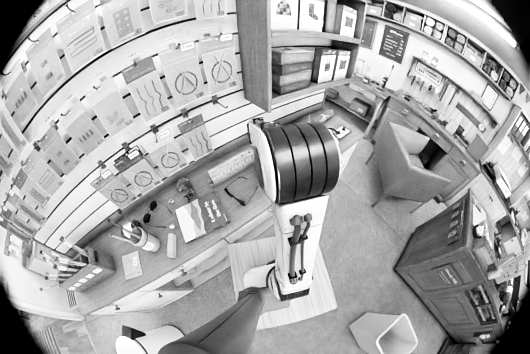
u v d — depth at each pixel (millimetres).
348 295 1048
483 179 735
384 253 1233
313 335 860
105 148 400
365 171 1854
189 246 570
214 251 690
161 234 593
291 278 186
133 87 312
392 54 1418
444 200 1326
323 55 583
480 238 308
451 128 1020
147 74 316
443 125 1166
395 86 1712
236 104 694
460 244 443
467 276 340
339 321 911
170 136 515
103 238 541
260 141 120
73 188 348
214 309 1017
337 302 1023
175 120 555
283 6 321
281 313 453
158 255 535
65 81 152
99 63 216
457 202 715
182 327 872
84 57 143
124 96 357
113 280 424
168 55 321
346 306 988
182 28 322
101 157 403
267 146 111
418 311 753
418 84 1359
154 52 326
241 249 609
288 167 107
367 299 992
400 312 820
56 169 248
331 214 1535
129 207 630
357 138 944
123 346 321
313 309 454
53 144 180
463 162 929
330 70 693
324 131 116
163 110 430
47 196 204
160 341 555
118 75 292
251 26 375
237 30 433
